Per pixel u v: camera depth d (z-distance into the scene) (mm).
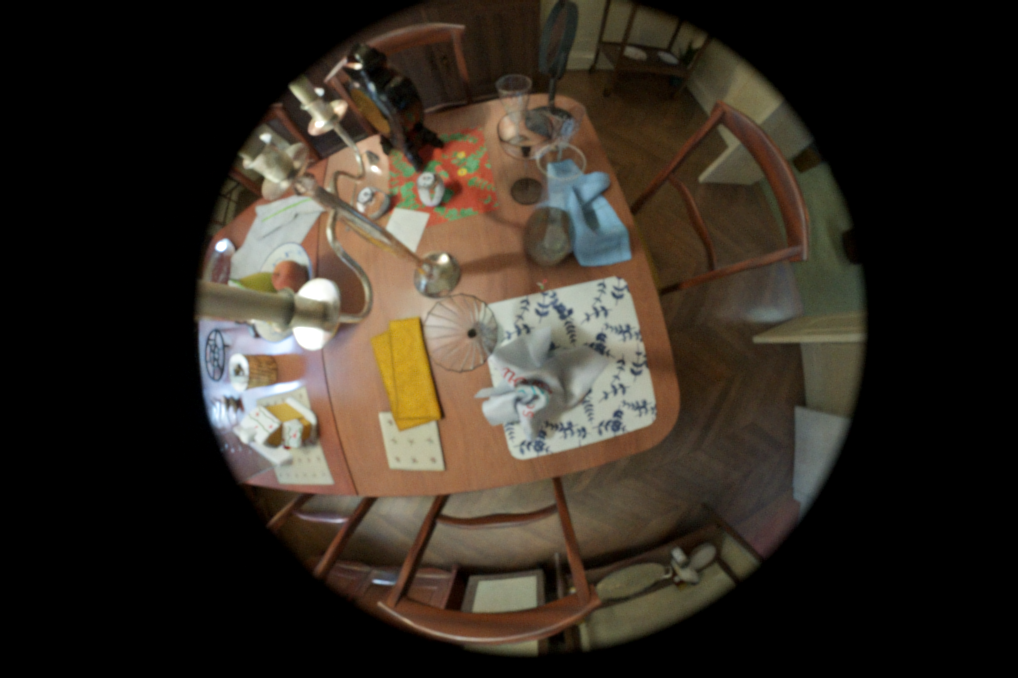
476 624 216
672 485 1083
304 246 446
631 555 1030
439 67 925
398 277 437
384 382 412
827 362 956
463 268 439
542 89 1365
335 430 402
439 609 240
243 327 424
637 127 1328
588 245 422
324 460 392
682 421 1125
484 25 739
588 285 434
